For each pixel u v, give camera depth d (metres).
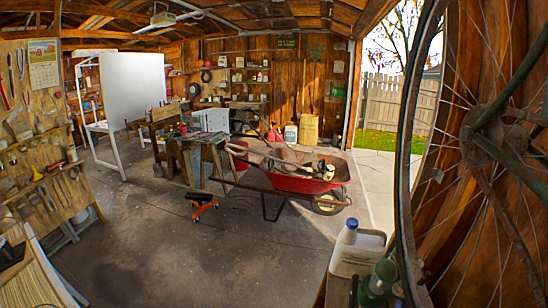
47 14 1.562
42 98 0.727
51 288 0.226
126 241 1.278
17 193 0.499
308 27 2.812
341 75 3.633
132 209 1.696
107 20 1.909
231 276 1.169
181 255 1.281
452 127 0.540
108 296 0.760
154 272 1.074
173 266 1.167
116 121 1.959
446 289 0.445
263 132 3.949
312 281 1.153
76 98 2.993
